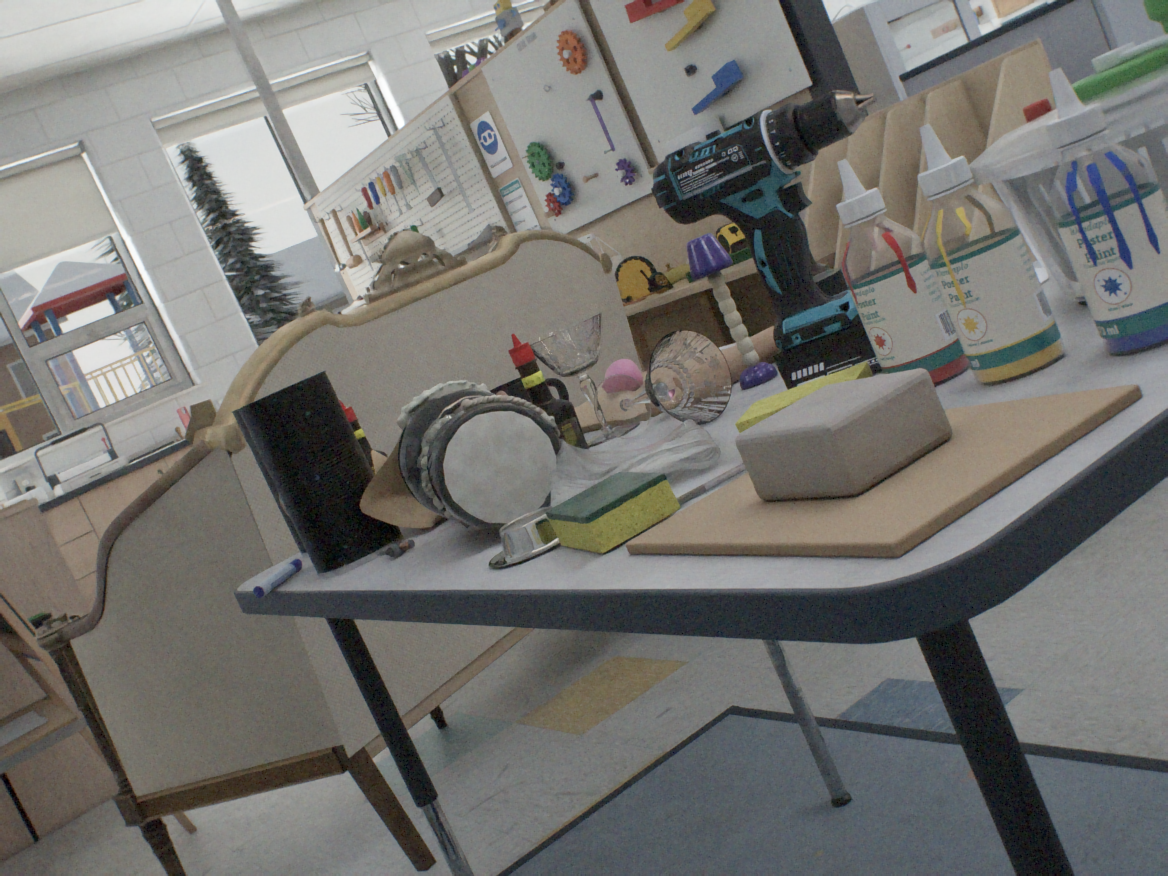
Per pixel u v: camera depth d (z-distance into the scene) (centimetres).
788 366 118.4
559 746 268.1
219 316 730.2
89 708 263.0
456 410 122.1
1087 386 80.9
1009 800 72.9
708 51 339.3
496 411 113.5
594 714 277.5
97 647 252.9
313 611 135.3
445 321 266.5
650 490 94.1
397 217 513.7
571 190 413.6
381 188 502.9
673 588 77.4
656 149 372.4
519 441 114.0
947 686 72.5
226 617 234.6
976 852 167.1
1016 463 69.0
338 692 235.5
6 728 337.6
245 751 246.4
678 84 353.6
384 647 245.1
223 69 746.4
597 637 331.0
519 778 260.6
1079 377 83.8
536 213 440.5
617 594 82.1
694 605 75.3
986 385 92.8
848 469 75.3
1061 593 233.5
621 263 363.4
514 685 322.1
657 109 364.7
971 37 348.7
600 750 256.3
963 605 61.7
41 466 648.0
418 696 250.7
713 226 371.7
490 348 276.4
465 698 329.4
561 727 278.6
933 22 829.8
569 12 377.1
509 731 290.6
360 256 547.0
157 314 726.3
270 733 242.1
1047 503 63.9
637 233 401.0
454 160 461.7
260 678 237.5
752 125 114.3
